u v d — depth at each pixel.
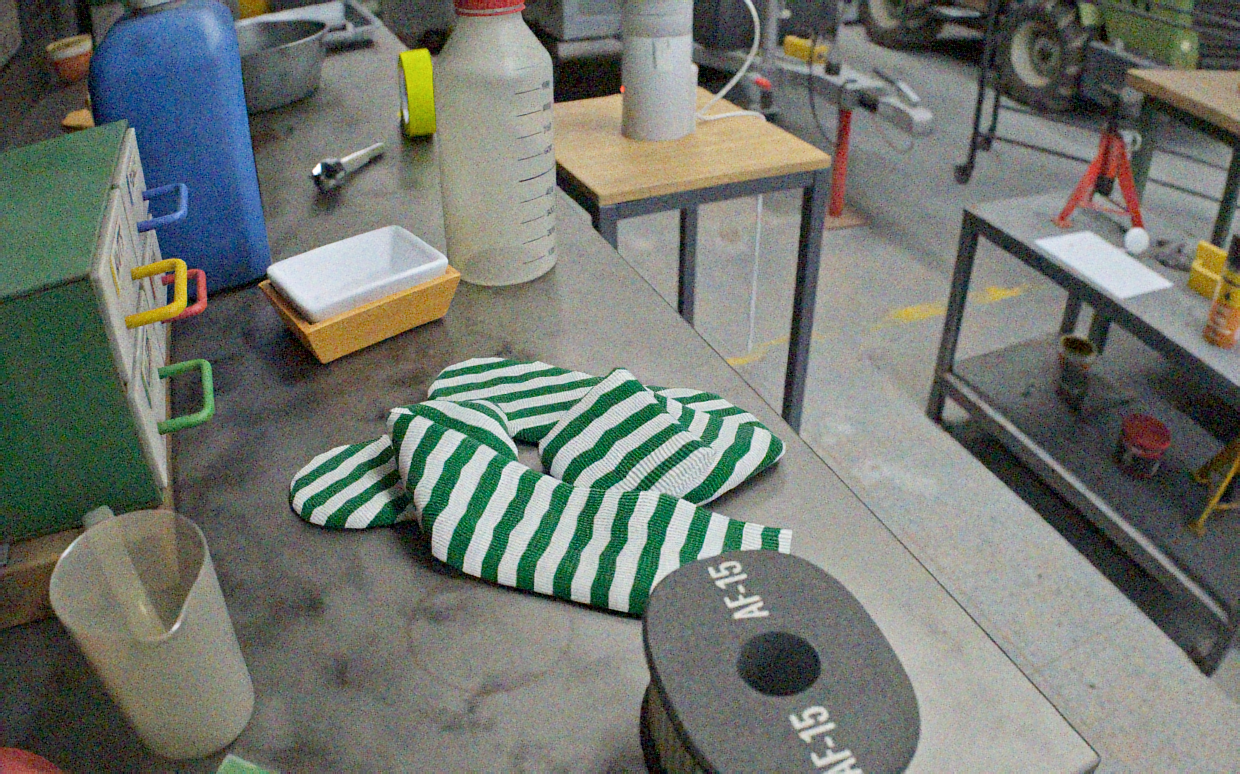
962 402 1.962
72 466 0.407
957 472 1.929
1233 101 1.726
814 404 2.135
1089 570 1.672
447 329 0.666
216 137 0.644
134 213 0.514
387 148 0.996
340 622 0.435
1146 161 1.916
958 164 3.341
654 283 2.615
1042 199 1.866
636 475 0.506
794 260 2.749
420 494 0.475
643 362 0.631
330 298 0.603
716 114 1.316
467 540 0.465
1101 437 1.813
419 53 0.974
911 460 1.964
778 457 0.530
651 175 1.106
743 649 0.348
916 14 4.860
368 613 0.441
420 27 4.761
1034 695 0.397
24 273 0.366
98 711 0.376
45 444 0.394
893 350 2.335
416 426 0.496
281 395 0.596
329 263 0.670
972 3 4.417
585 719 0.393
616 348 0.646
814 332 2.403
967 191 3.277
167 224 0.526
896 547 0.483
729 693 0.326
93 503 0.422
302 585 0.455
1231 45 3.732
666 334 0.661
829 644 0.345
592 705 0.400
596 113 1.314
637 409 0.530
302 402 0.590
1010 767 0.365
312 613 0.439
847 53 5.012
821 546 0.485
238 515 0.497
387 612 0.442
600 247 0.778
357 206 0.859
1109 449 1.779
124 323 0.416
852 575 0.467
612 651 0.426
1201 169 3.748
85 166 0.485
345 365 0.626
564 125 1.267
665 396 0.582
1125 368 2.284
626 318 0.680
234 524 0.491
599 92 4.201
